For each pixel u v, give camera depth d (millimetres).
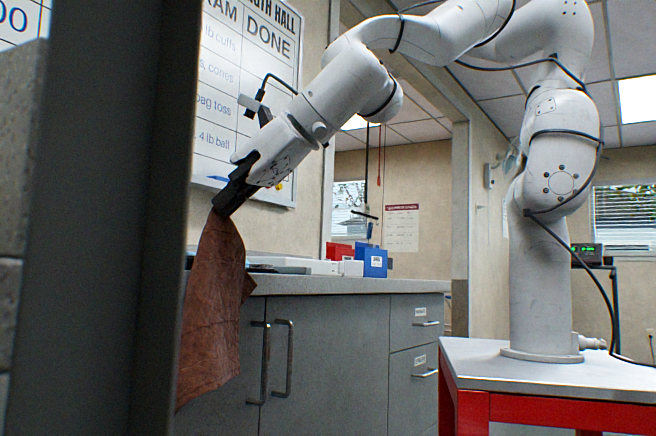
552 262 791
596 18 2907
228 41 1641
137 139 153
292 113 674
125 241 149
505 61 930
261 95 732
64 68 135
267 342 836
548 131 745
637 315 5269
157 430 141
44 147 129
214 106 1576
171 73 158
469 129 4095
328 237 2157
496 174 4905
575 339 789
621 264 5399
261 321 852
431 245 6535
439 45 770
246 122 1704
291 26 1952
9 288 167
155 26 161
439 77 3529
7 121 184
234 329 766
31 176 174
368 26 750
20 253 171
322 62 751
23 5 1093
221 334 719
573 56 826
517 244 824
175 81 156
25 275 124
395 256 6783
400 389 1383
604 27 2993
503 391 615
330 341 1078
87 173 139
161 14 163
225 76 1623
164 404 141
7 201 177
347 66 649
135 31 154
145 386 146
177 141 152
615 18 2902
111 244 145
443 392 1011
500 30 824
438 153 6644
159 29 162
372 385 1240
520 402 612
